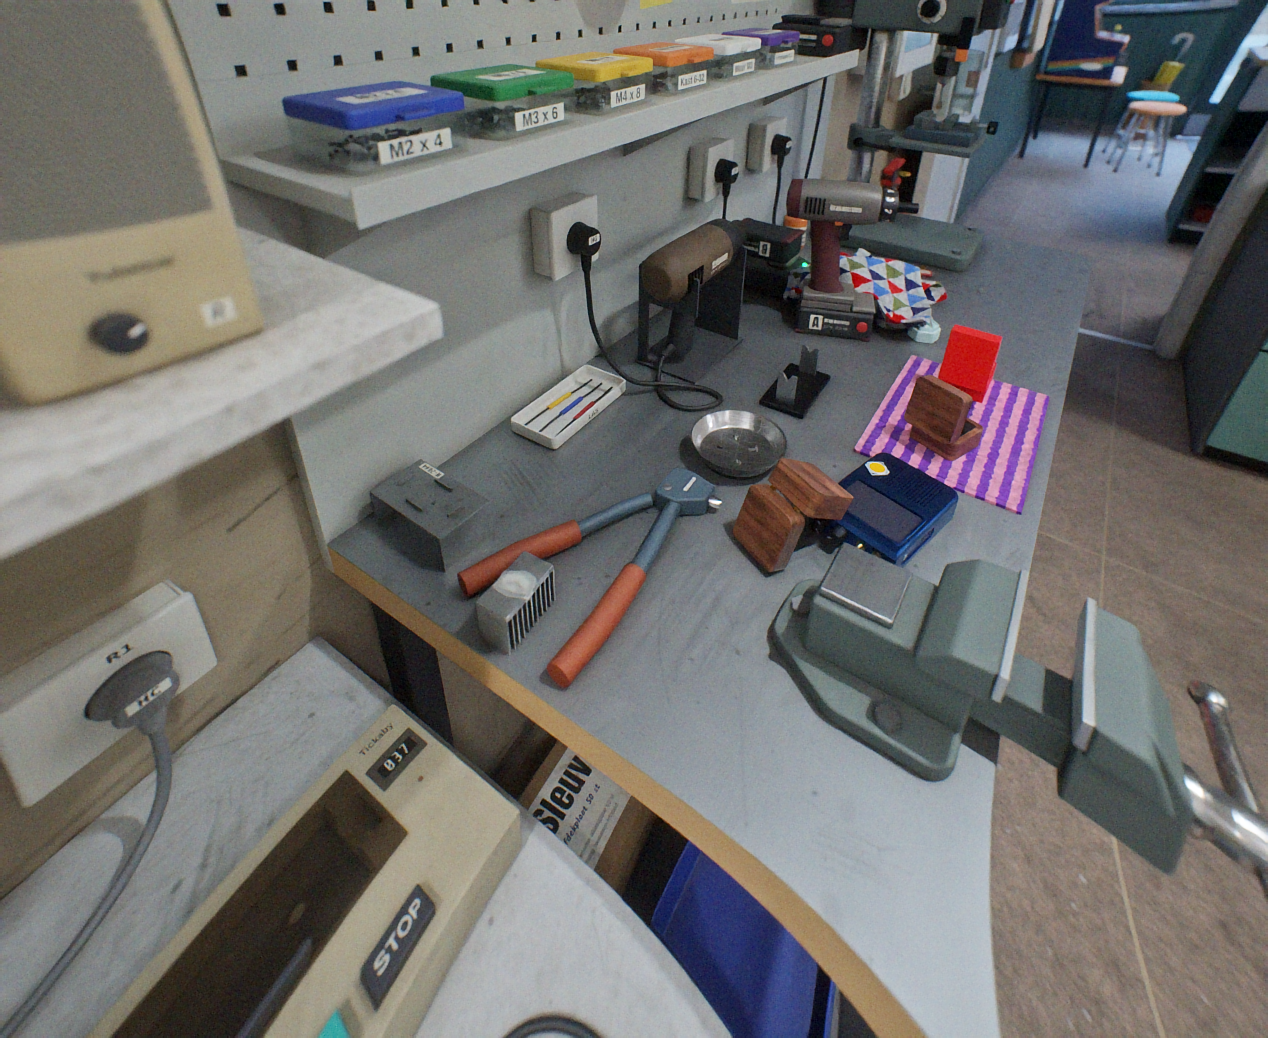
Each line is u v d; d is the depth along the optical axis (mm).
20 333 253
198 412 262
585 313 922
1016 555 667
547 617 591
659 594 615
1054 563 1772
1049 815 1276
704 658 560
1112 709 427
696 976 938
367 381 645
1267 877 439
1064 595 1684
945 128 1246
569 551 656
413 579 623
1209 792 454
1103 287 3305
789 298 1101
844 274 1086
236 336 305
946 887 438
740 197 1249
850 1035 478
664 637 576
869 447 801
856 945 414
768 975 943
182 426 256
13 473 234
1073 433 2266
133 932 538
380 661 801
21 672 506
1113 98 6330
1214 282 2559
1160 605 1678
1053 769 1338
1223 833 446
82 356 265
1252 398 2025
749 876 452
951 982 411
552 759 1031
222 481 574
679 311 884
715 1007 856
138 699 512
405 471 689
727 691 536
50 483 230
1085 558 1790
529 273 800
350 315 334
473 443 795
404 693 754
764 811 462
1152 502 1988
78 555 507
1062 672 1505
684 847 1043
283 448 615
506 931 509
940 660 461
